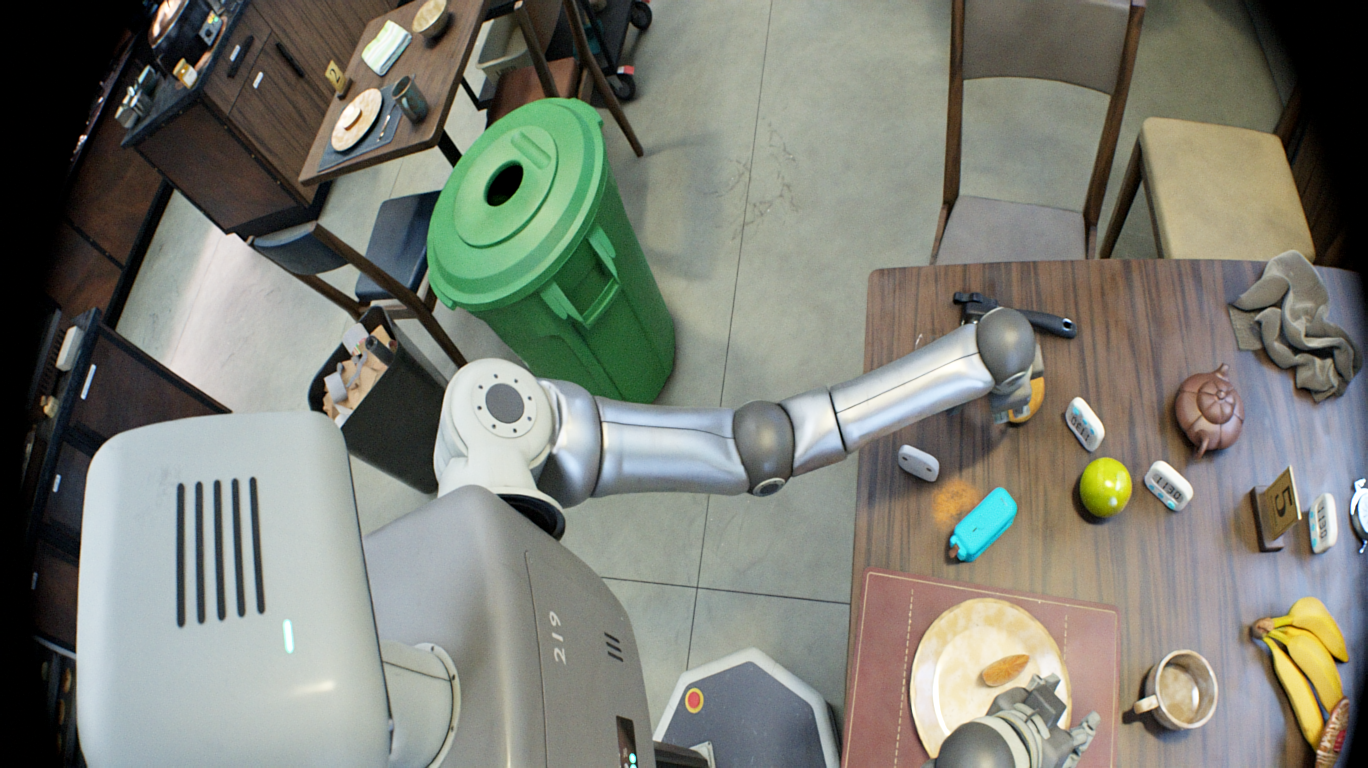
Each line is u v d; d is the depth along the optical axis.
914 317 1.091
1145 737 0.780
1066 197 1.872
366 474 2.529
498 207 1.581
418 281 2.114
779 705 1.440
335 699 0.243
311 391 2.046
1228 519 0.821
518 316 1.603
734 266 2.219
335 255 1.795
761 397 2.014
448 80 1.887
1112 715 0.799
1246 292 0.881
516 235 1.535
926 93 2.182
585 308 1.691
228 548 0.248
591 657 0.536
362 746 0.248
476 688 0.416
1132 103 1.894
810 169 2.244
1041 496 0.927
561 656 0.482
